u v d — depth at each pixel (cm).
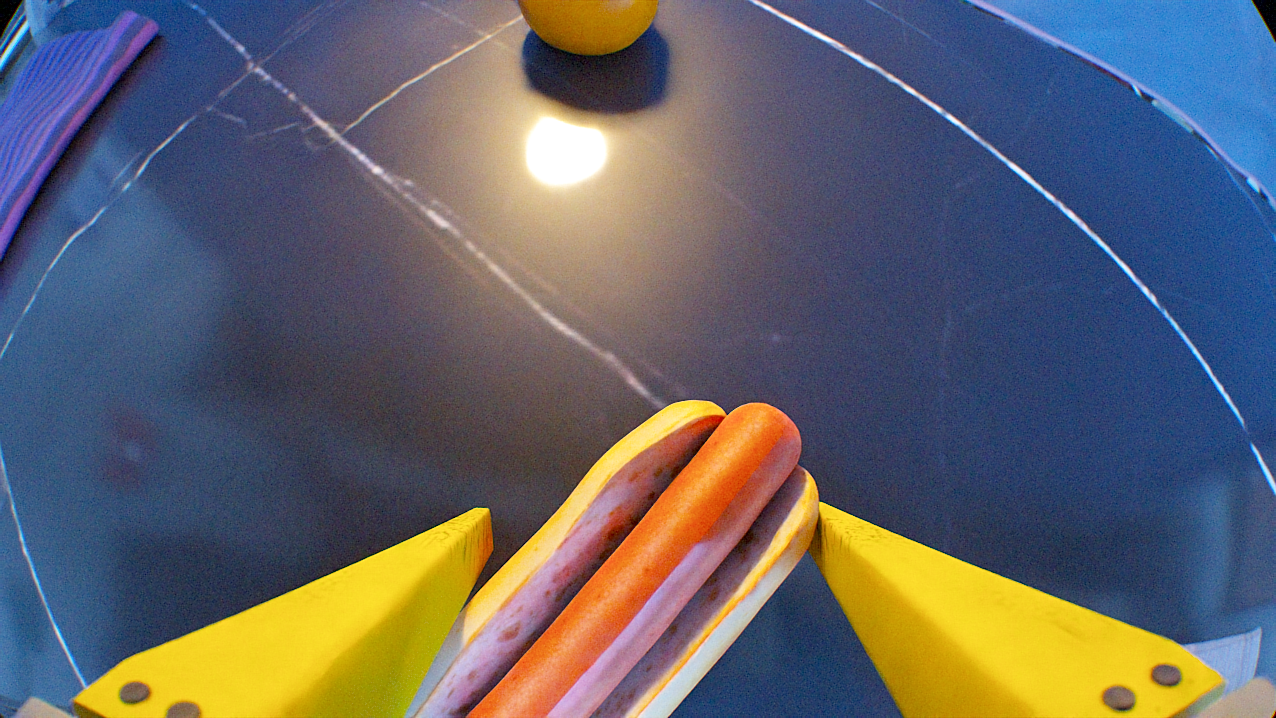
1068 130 22.1
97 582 12.4
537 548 11.5
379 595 7.6
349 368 15.7
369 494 14.4
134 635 12.0
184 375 15.2
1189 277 19.5
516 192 18.2
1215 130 23.9
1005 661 5.1
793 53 21.9
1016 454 15.7
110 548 12.9
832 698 13.0
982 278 18.1
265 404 15.1
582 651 10.1
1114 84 25.0
